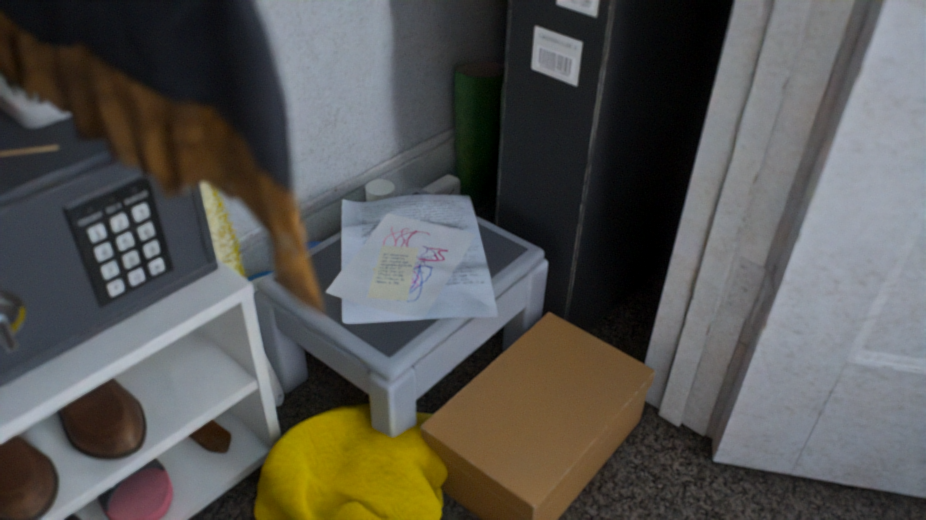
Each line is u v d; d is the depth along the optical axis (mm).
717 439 1097
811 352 942
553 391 1068
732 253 953
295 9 1122
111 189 743
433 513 976
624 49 971
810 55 786
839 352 933
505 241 1159
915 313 885
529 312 1189
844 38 761
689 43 1115
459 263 1113
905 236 817
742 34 825
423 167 1499
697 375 1105
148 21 448
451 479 1035
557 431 1013
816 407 997
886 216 807
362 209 1222
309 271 469
